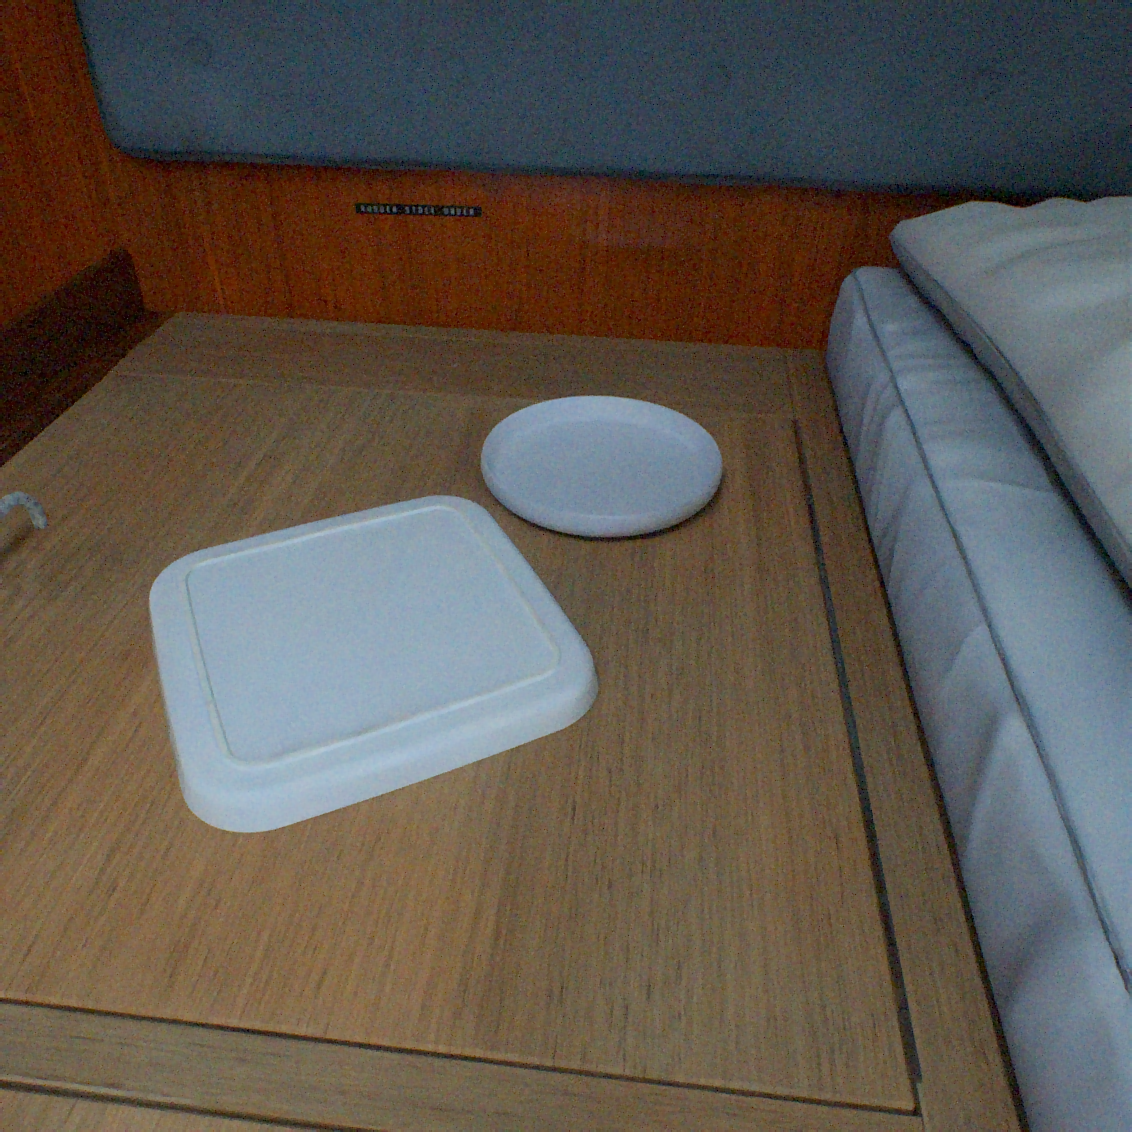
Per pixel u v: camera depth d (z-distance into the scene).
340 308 1.033
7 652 0.599
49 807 0.502
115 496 0.747
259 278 1.022
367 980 0.428
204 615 0.597
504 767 0.529
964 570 0.507
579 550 0.698
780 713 0.567
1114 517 0.460
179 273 1.029
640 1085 0.393
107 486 0.758
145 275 1.035
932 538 0.547
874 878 0.477
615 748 0.542
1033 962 0.370
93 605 0.638
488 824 0.498
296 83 0.855
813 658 0.606
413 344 0.990
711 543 0.708
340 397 0.890
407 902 0.460
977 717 0.453
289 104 0.869
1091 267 0.613
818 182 0.864
